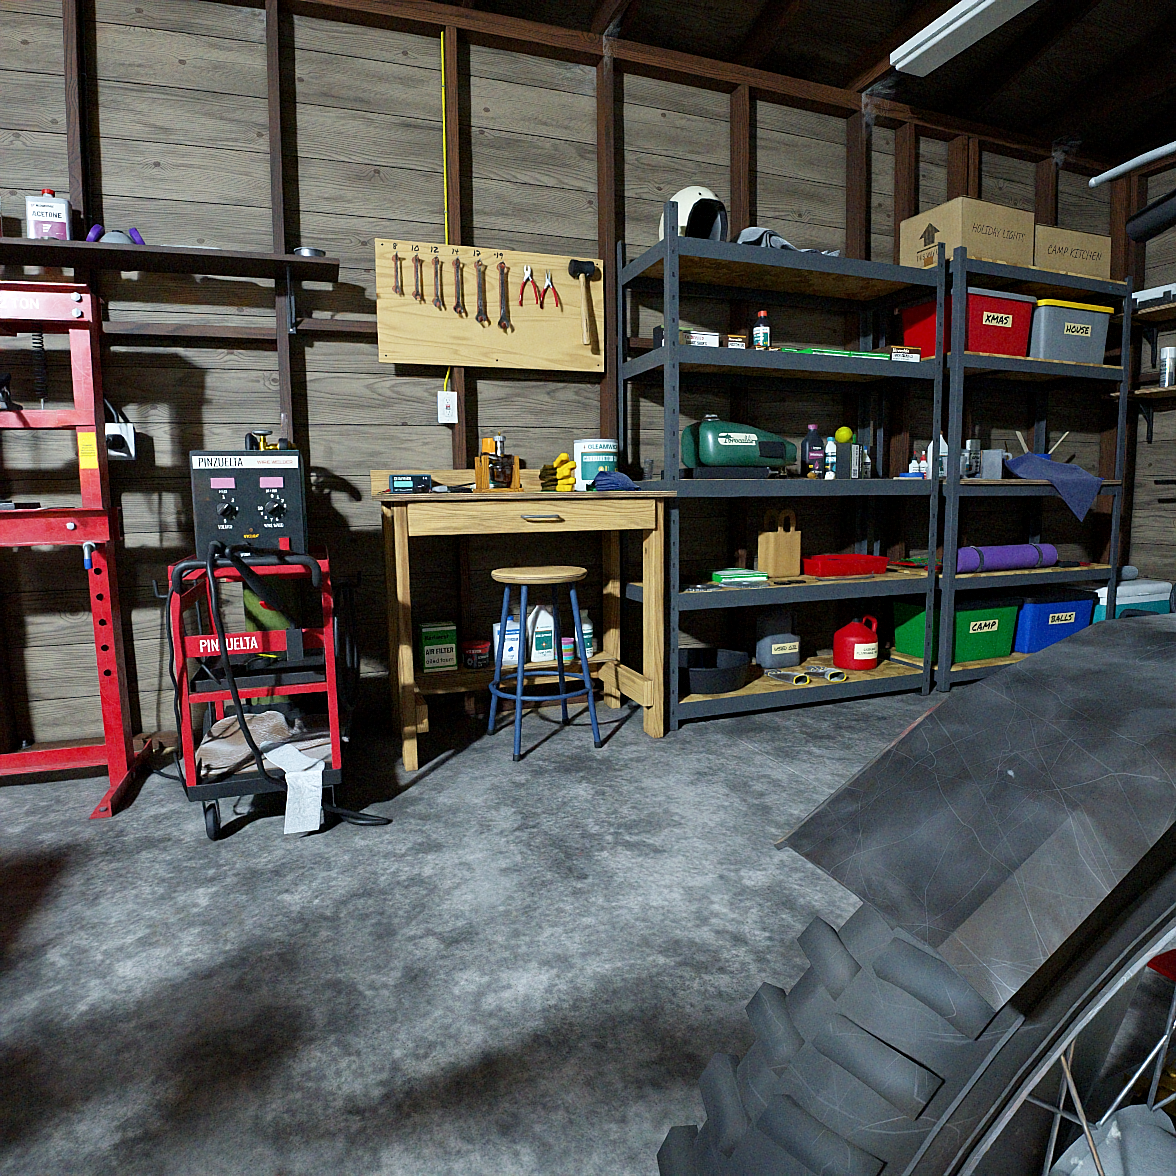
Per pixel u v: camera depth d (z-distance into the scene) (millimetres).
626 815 1955
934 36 2664
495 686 2598
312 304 2595
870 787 266
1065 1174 339
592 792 2111
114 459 2359
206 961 1331
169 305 2441
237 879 1630
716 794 2083
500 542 2927
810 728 2654
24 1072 1048
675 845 1781
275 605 1644
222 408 2534
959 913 204
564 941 1397
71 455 2393
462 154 2709
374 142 2601
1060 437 3920
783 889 1570
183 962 1327
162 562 2524
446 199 2663
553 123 2810
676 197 2630
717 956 1342
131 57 2314
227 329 2435
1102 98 3284
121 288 2387
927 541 3673
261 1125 969
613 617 2897
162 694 2569
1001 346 3084
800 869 1653
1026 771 234
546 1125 973
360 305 2650
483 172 2743
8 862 1691
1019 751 243
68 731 2478
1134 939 234
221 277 2486
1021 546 3220
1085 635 302
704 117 3022
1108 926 227
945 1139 212
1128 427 3921
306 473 2653
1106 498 4018
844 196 3290
